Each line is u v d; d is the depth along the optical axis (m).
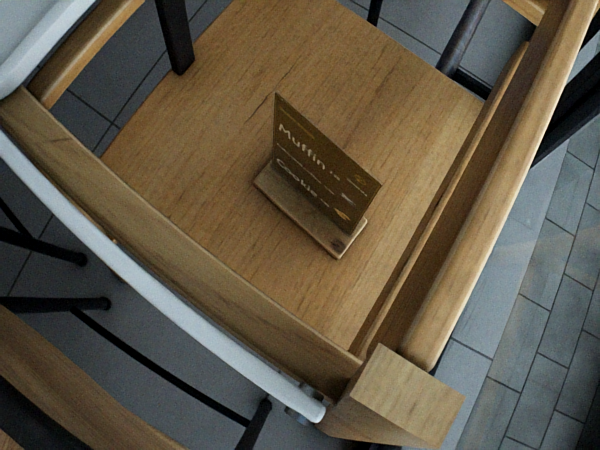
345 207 0.453
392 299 0.358
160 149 0.496
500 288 1.139
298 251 0.500
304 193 0.503
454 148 0.585
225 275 0.289
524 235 1.201
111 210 0.282
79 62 0.334
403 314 0.215
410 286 0.240
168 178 0.488
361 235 0.523
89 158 0.288
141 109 0.504
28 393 0.204
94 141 1.004
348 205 0.444
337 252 0.498
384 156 0.560
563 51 0.260
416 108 0.590
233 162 0.513
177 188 0.488
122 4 0.354
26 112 0.283
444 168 0.573
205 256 0.290
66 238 0.919
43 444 0.162
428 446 0.181
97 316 0.888
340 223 0.496
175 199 0.483
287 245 0.499
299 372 0.281
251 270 0.481
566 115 0.855
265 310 0.289
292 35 0.582
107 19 0.346
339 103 0.567
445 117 0.596
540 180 1.265
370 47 0.603
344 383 0.286
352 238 0.507
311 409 0.255
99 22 0.343
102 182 0.285
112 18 0.349
